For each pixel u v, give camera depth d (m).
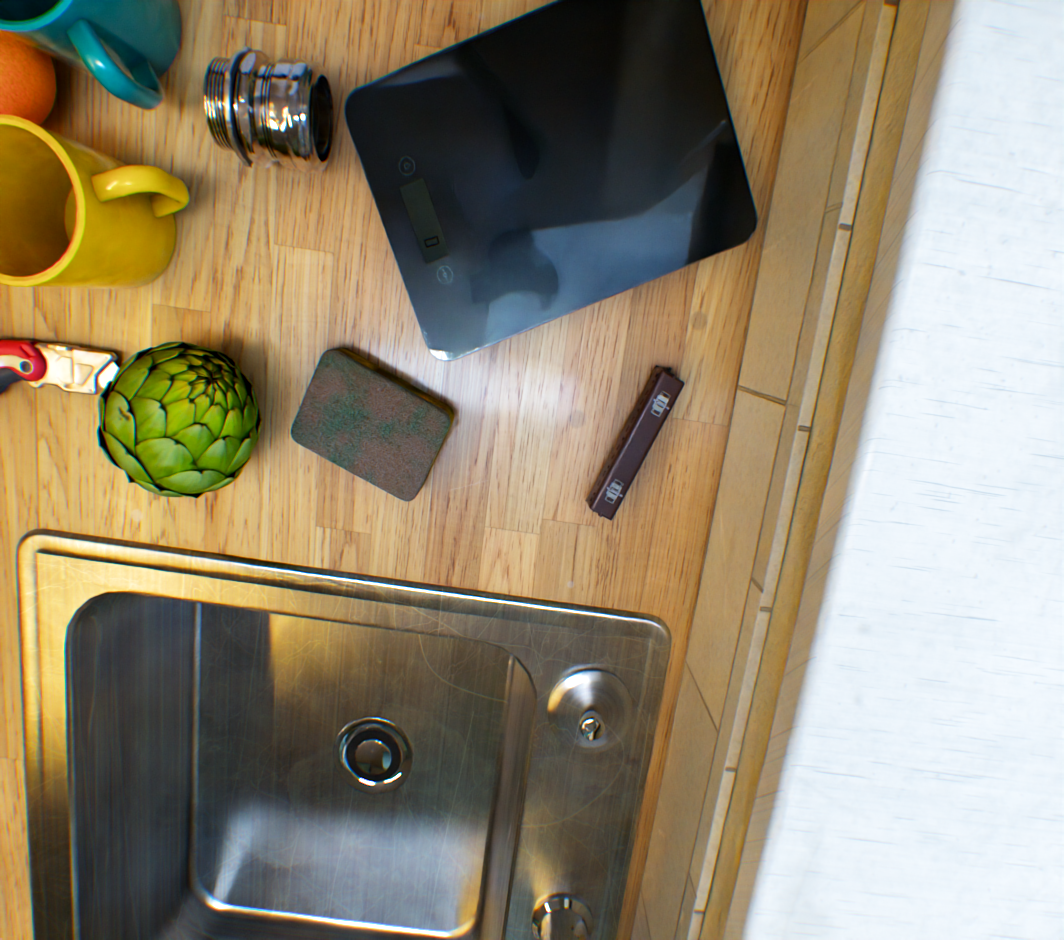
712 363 0.448
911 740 0.285
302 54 0.406
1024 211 0.240
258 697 0.681
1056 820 0.294
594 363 0.447
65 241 0.416
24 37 0.324
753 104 0.415
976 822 0.294
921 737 0.284
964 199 0.239
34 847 0.515
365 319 0.439
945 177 0.238
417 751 0.696
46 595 0.474
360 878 0.728
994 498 0.263
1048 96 0.232
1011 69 0.231
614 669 0.491
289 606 0.478
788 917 0.303
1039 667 0.278
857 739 0.284
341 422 0.421
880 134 0.311
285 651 0.671
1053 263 0.244
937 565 0.268
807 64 0.391
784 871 0.297
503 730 0.691
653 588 0.481
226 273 0.432
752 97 0.415
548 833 0.519
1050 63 0.230
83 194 0.332
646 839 0.525
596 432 0.457
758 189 0.426
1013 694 0.281
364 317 0.439
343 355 0.414
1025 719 0.283
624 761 0.507
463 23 0.404
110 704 0.542
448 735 0.693
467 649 0.673
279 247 0.429
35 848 0.515
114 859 0.575
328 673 0.677
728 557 0.427
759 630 0.370
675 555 0.476
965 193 0.239
